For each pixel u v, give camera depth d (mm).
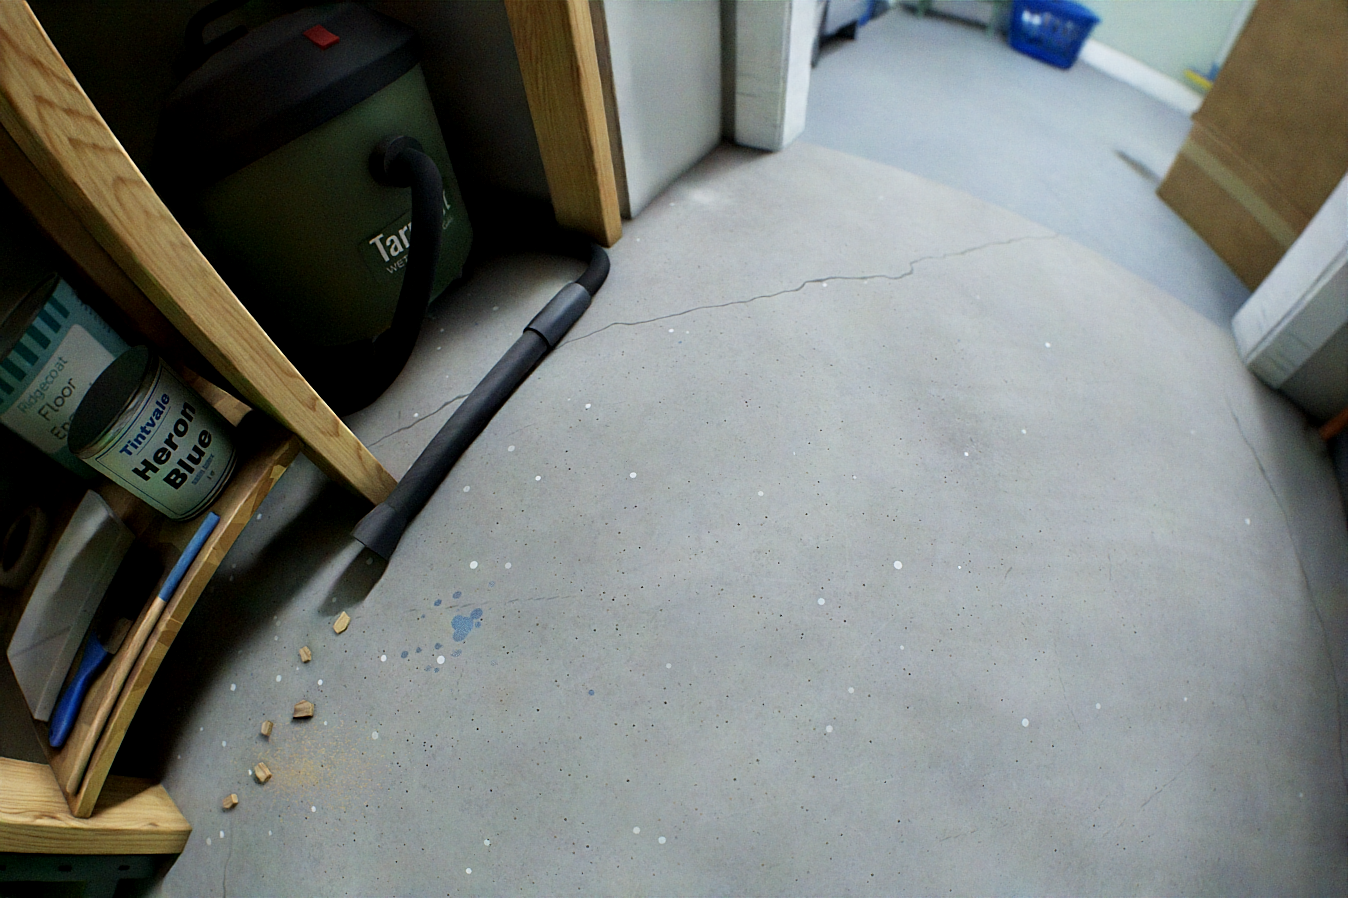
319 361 642
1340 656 354
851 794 391
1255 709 359
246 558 522
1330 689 343
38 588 342
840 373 557
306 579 504
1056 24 1124
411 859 390
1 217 259
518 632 466
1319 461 468
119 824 311
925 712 411
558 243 659
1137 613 421
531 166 680
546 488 522
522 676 450
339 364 633
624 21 444
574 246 648
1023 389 537
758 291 619
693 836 388
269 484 390
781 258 645
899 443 516
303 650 467
